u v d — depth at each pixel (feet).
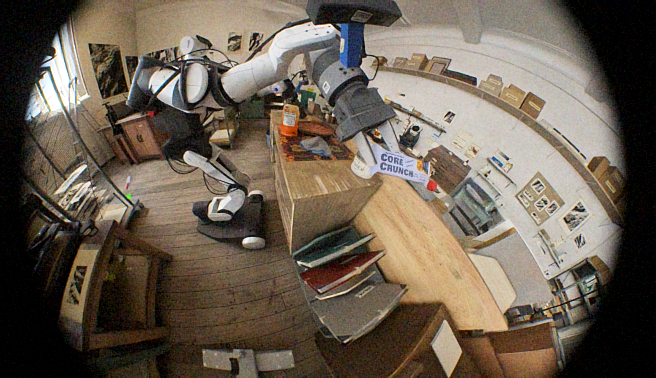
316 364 1.107
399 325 0.992
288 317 1.916
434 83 5.105
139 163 2.862
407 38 5.045
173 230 2.236
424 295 1.212
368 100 0.522
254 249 2.970
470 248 0.885
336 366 0.626
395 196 1.821
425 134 6.858
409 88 6.891
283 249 3.237
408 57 5.847
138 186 2.247
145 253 0.970
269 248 3.135
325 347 1.118
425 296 1.192
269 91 1.907
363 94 0.516
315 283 1.450
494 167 3.114
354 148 2.603
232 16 3.689
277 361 0.891
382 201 2.100
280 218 3.988
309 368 1.007
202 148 1.446
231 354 0.713
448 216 1.696
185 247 2.134
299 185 1.358
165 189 2.952
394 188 1.827
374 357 0.605
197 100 0.430
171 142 1.026
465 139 4.457
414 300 1.353
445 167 4.865
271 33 6.464
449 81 3.926
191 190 3.495
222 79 0.457
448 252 1.020
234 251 2.719
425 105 6.261
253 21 4.893
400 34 5.245
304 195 1.266
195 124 1.033
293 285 2.558
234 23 4.303
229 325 1.327
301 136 2.455
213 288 1.801
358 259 1.968
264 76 0.532
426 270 1.281
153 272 0.951
